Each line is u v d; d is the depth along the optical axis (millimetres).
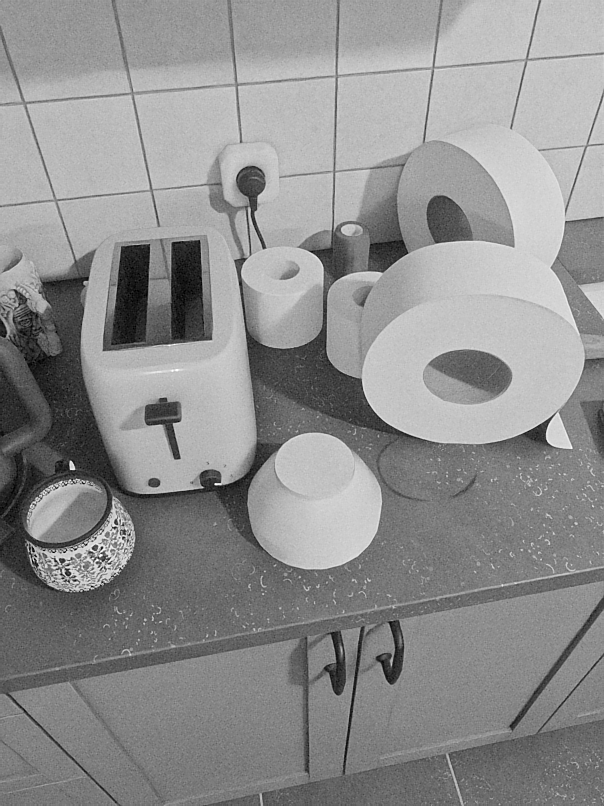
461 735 1230
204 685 812
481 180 800
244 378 651
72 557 591
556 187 812
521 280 634
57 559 590
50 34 756
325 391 833
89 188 900
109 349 608
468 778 1341
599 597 843
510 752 1373
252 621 626
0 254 817
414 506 713
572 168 1022
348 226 963
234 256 1024
